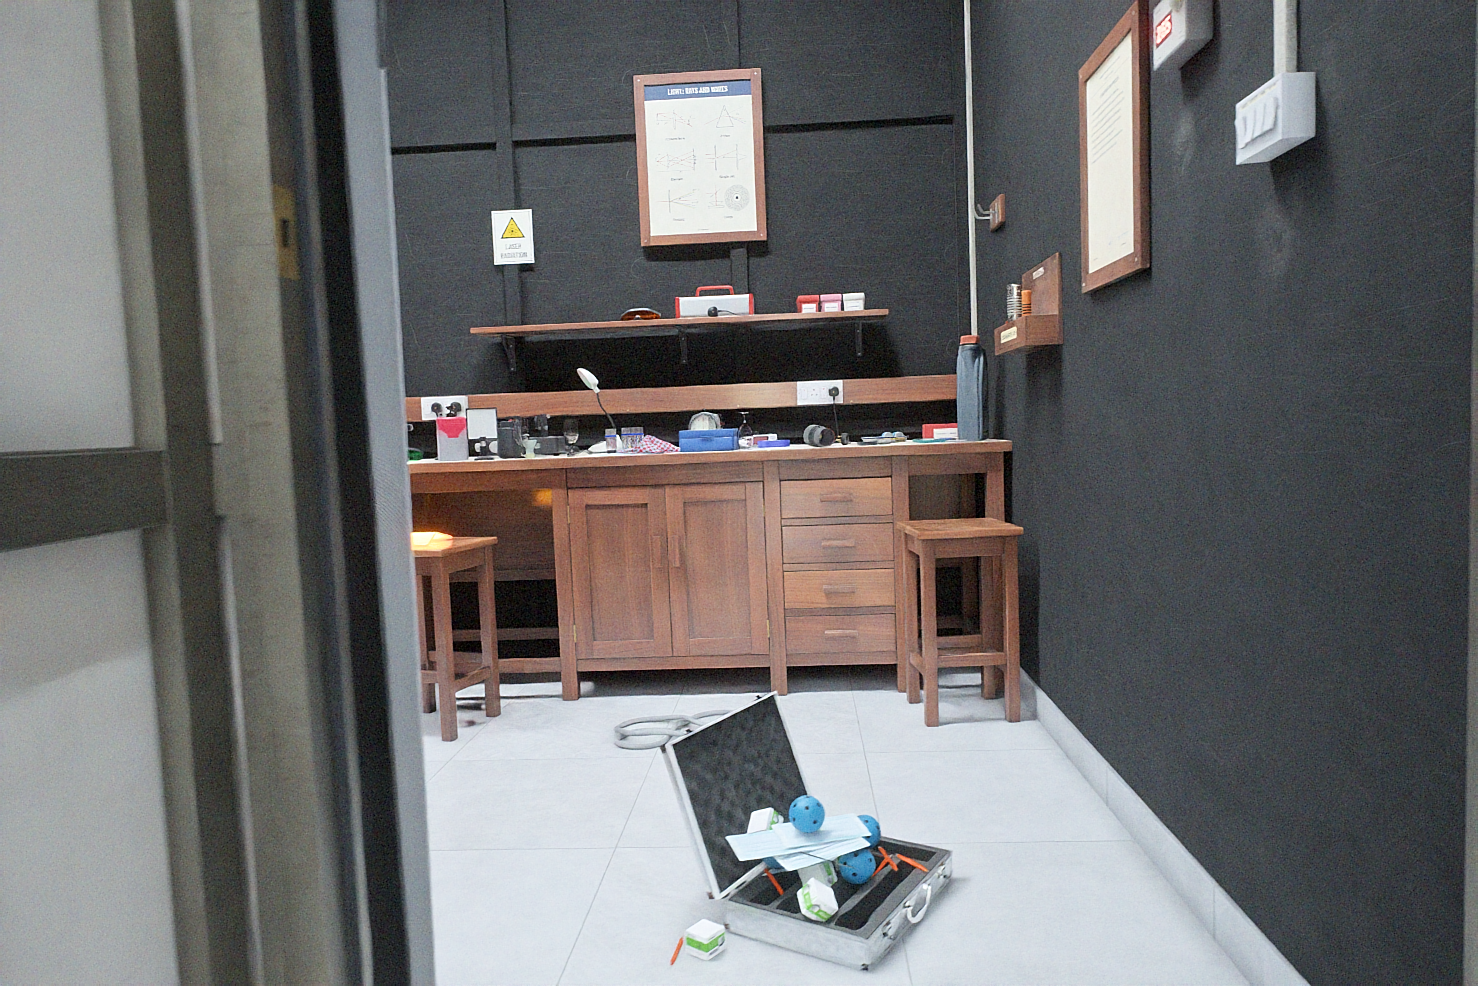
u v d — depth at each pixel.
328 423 0.920
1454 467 1.066
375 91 1.145
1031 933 1.777
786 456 3.292
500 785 2.627
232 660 0.915
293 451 0.878
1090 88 2.245
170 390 0.822
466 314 3.997
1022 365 3.076
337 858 0.933
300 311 0.899
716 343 3.949
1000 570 3.305
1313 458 1.357
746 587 3.367
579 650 3.409
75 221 0.755
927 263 3.880
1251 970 1.585
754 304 3.929
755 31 3.851
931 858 1.970
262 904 0.904
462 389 4.020
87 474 0.724
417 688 1.221
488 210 3.961
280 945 0.906
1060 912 1.847
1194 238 1.731
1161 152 1.870
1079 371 2.461
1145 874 1.984
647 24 3.872
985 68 3.482
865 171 3.867
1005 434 3.363
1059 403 2.659
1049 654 2.864
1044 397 2.817
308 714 0.889
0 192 0.684
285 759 0.893
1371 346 1.212
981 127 3.591
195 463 0.853
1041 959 1.692
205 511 0.865
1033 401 2.950
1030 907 1.870
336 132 1.203
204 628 0.857
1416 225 1.116
